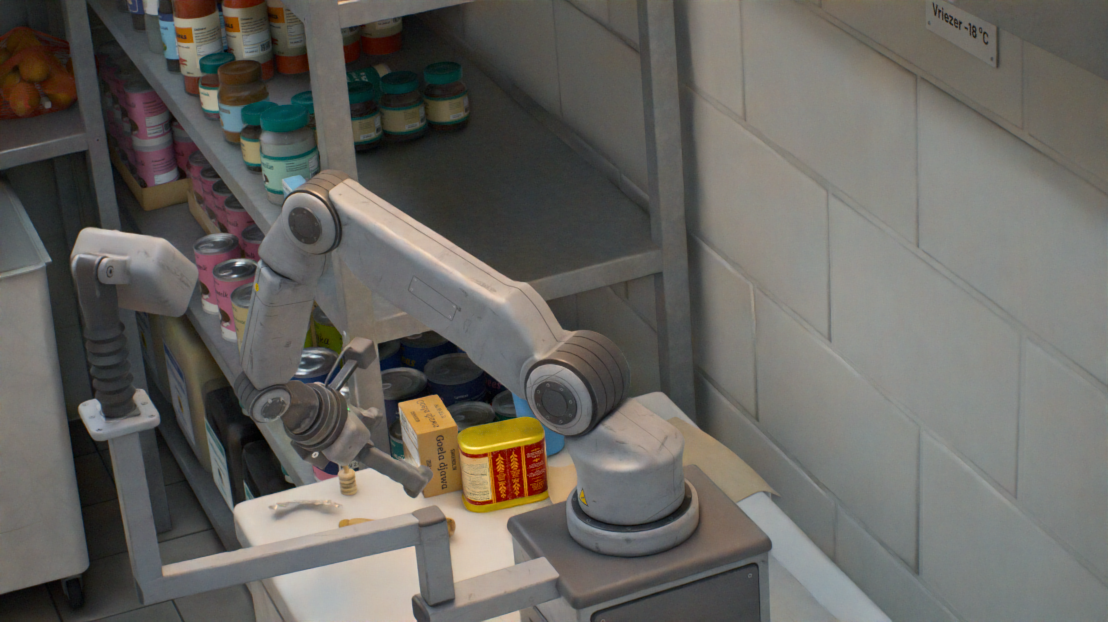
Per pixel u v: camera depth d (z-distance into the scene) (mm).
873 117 2489
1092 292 2157
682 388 3085
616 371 2190
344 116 2754
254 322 2357
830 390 2751
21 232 3960
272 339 2364
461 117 3385
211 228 4078
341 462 2498
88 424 1967
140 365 4270
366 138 3338
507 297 2191
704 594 2193
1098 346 2168
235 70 3381
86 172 4644
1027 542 2384
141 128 4190
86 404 1998
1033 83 2169
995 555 2456
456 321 2222
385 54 3702
